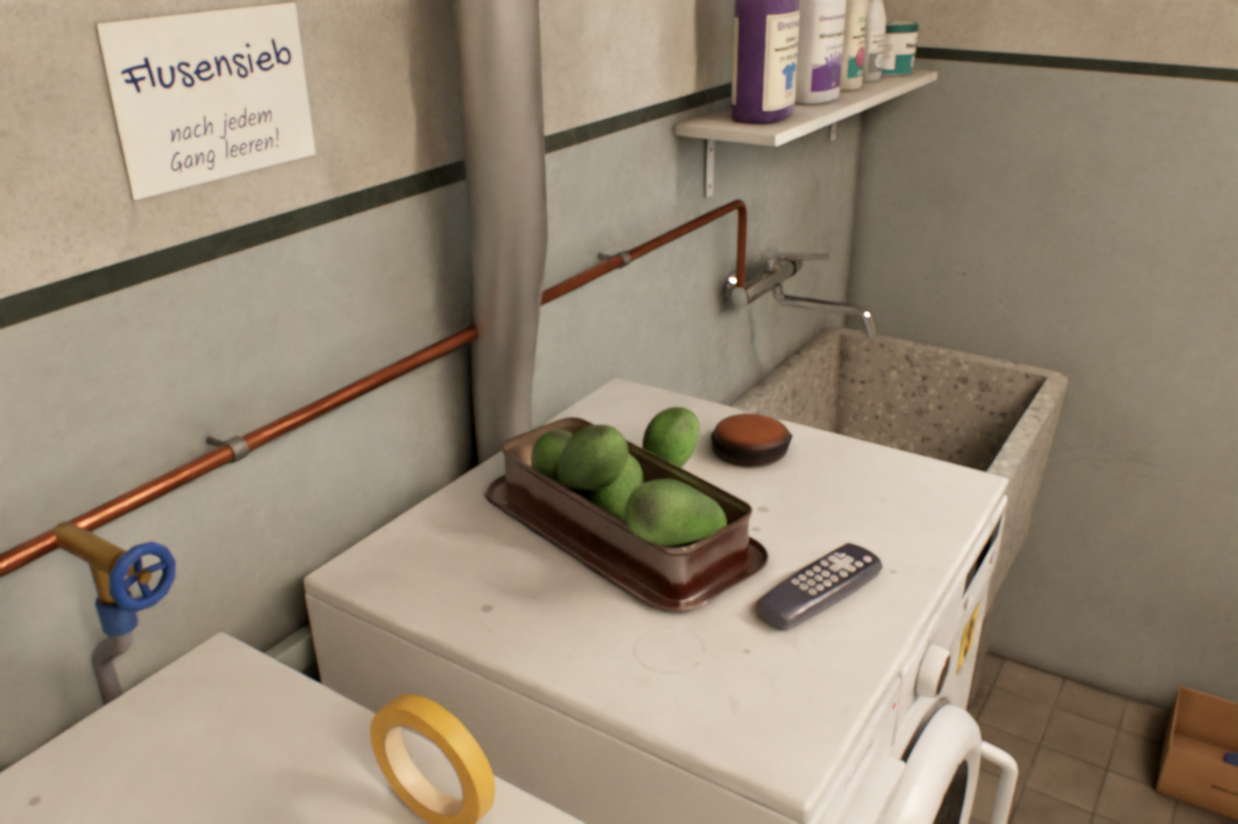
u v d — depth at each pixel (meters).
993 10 2.103
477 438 1.352
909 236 2.387
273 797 0.797
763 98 1.609
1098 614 2.482
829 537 1.120
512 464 1.168
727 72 1.754
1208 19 1.901
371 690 1.072
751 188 1.939
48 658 0.926
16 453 0.858
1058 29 2.050
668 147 1.647
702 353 1.925
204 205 0.957
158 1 0.870
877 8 1.964
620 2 1.443
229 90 0.948
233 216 0.987
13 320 0.830
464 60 1.114
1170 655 2.418
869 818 0.876
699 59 1.665
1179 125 1.995
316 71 1.029
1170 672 2.434
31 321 0.843
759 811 0.814
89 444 0.914
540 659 0.944
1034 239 2.233
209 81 0.928
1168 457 2.249
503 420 1.320
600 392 1.462
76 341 0.881
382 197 1.147
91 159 0.854
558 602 1.021
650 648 0.956
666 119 1.621
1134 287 2.156
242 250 1.005
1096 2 1.994
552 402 1.535
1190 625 2.364
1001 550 1.995
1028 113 2.142
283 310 1.066
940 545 1.103
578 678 0.920
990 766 2.328
